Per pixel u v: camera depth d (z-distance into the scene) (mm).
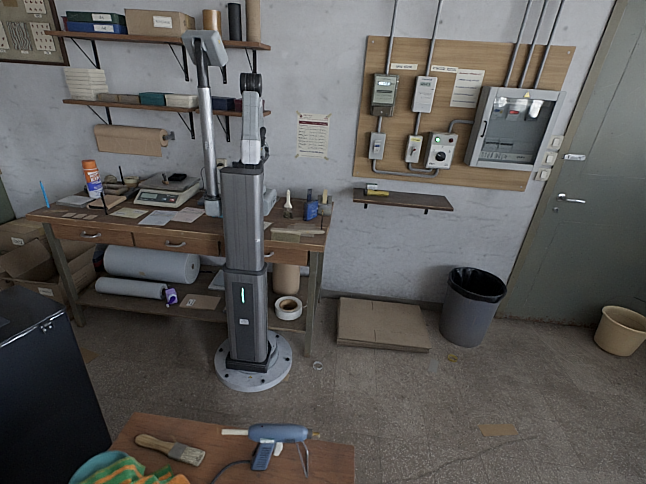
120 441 843
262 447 755
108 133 2197
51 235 1962
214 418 1742
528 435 1757
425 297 2628
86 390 1374
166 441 850
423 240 2413
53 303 1227
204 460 814
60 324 1209
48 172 2538
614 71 1831
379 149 2078
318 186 2328
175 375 1970
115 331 2265
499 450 1676
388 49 1885
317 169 2275
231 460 817
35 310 1187
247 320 1755
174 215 1956
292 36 1941
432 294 2607
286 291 2341
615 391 2050
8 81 2263
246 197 1461
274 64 2019
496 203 2230
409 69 1928
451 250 2422
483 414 1854
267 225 1896
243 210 1491
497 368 2162
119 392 1848
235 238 1560
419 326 2368
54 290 2240
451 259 2454
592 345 2412
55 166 2508
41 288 2244
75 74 1994
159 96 1995
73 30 1848
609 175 2070
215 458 819
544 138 1886
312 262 1827
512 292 2517
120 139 2207
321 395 1904
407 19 1838
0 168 2574
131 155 2395
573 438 1756
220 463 810
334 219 2425
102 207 1975
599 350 2369
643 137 1956
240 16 1812
